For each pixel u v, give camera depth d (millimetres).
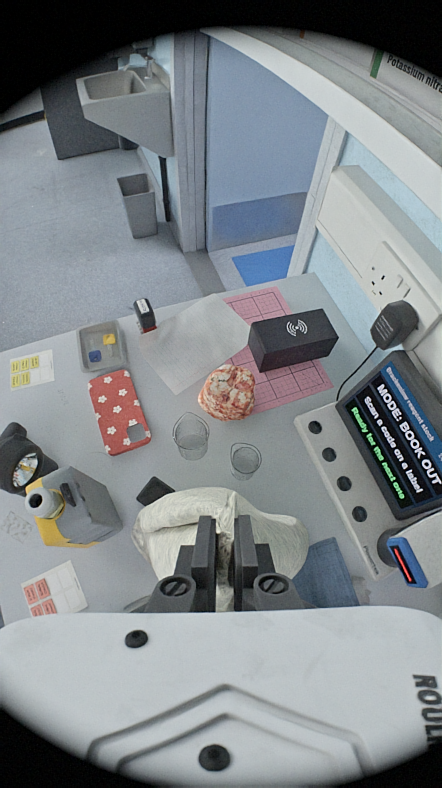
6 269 1831
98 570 468
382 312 465
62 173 2275
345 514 514
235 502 147
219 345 649
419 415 442
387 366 472
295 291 732
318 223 602
